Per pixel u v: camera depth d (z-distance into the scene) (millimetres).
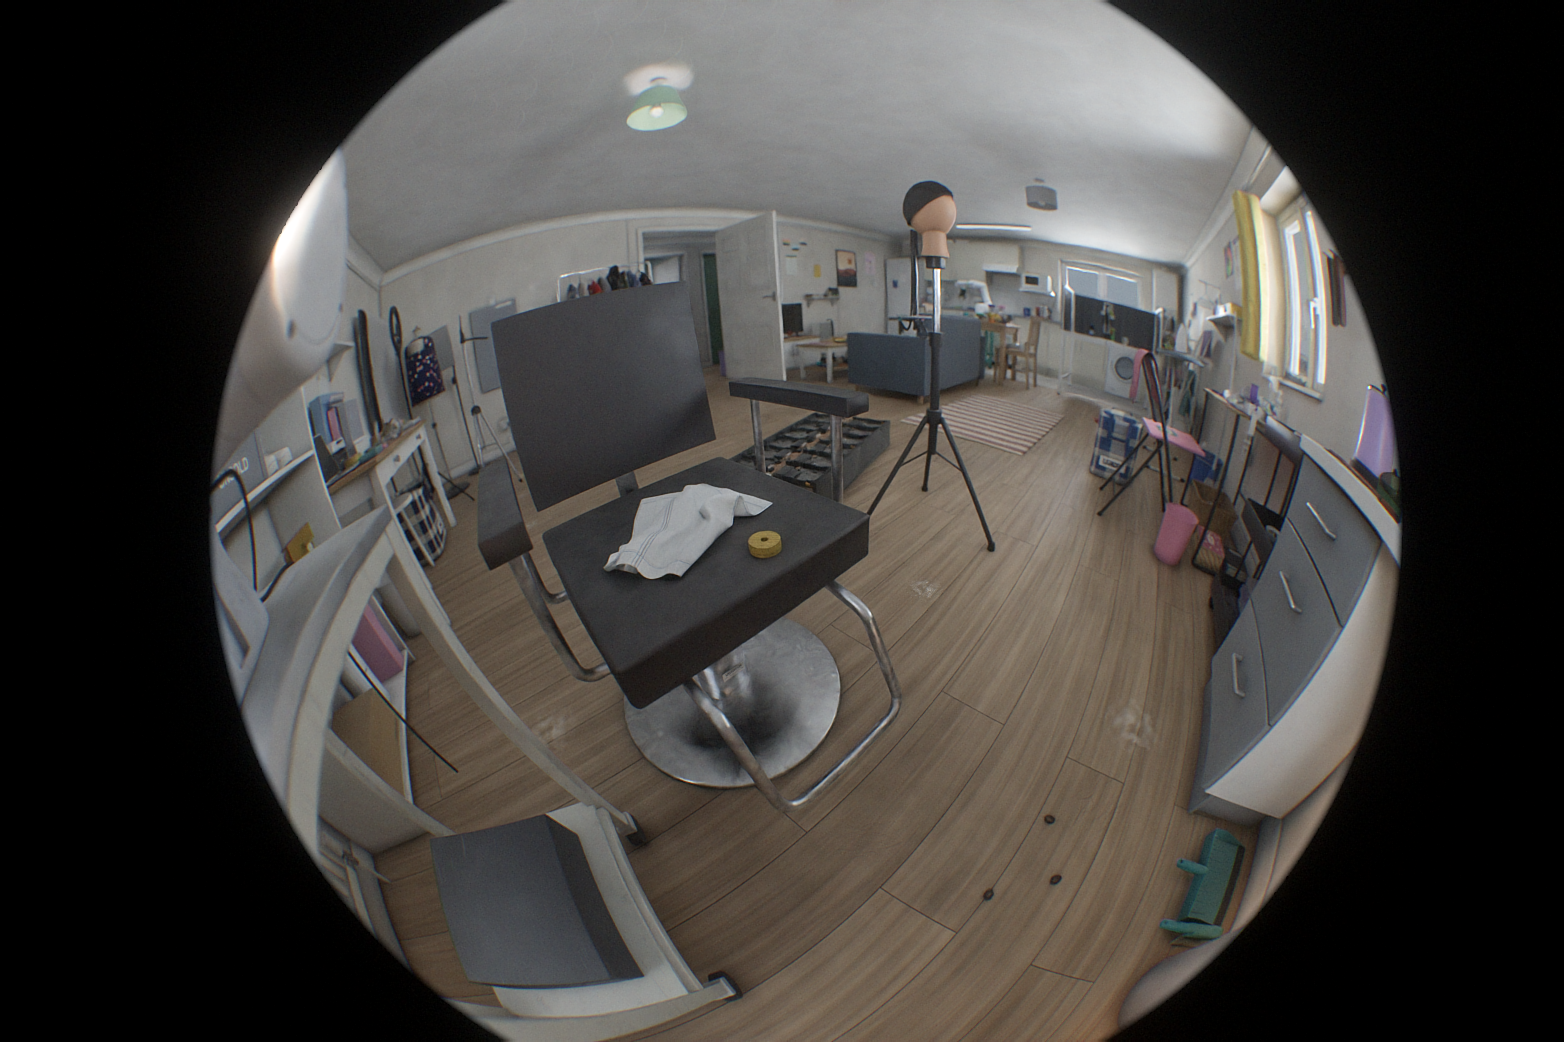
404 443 1080
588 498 1968
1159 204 1362
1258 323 714
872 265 5837
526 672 928
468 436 2592
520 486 2255
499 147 848
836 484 763
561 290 2879
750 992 278
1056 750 664
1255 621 422
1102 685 780
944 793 641
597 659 1002
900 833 577
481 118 502
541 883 245
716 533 606
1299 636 215
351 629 109
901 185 2920
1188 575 1059
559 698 864
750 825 613
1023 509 1611
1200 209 984
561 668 959
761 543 581
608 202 2505
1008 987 208
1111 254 3540
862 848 558
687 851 550
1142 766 536
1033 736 714
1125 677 777
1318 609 170
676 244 4817
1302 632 208
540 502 659
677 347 796
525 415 599
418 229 1100
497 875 226
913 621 1101
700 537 585
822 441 2032
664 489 807
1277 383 648
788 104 1340
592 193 2155
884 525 1564
